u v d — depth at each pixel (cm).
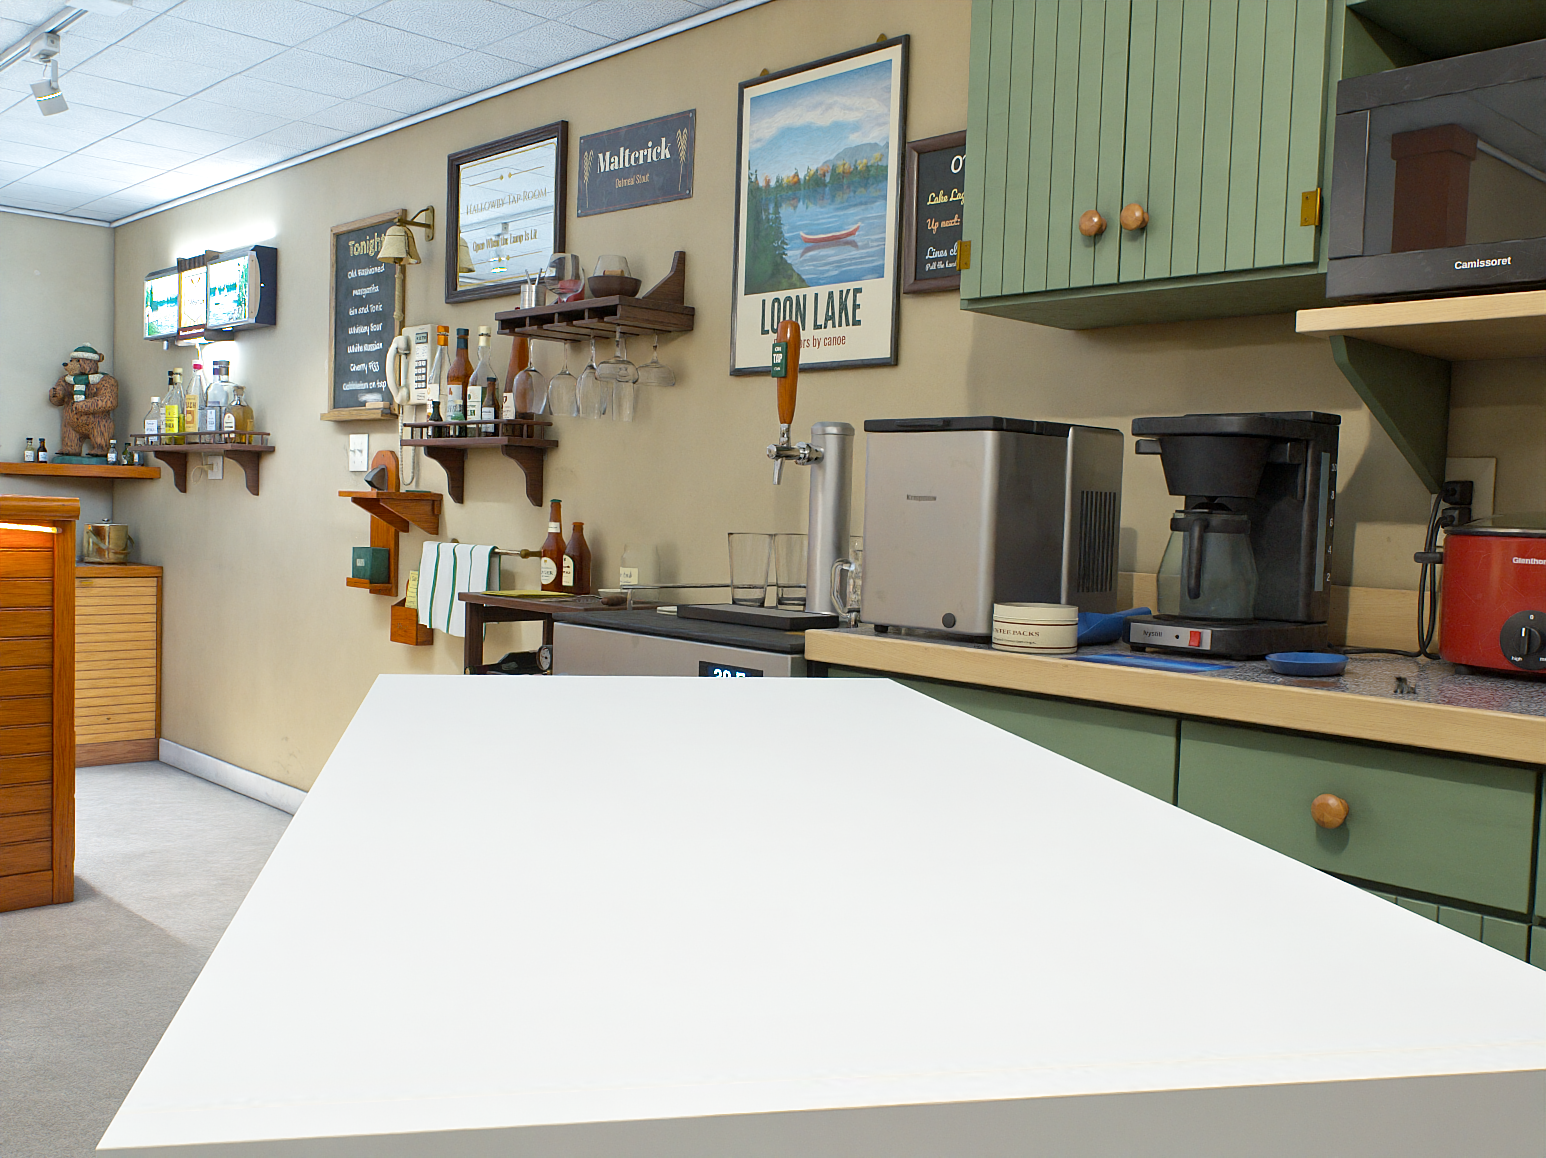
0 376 572.5
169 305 529.9
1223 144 193.2
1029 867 75.9
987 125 222.6
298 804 475.2
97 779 526.3
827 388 294.7
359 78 379.1
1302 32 184.8
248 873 403.9
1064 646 186.2
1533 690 161.8
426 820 82.2
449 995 53.5
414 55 357.6
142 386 577.4
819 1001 54.1
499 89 379.4
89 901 371.6
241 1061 46.6
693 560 326.8
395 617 416.6
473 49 351.3
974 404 266.8
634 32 334.7
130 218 579.2
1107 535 213.5
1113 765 175.9
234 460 491.1
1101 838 83.3
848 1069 47.6
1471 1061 50.2
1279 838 160.2
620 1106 44.1
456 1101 44.1
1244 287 198.7
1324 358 217.4
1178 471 190.1
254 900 65.0
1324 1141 48.2
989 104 221.9
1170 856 79.4
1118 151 205.1
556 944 60.0
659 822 83.7
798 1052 49.0
